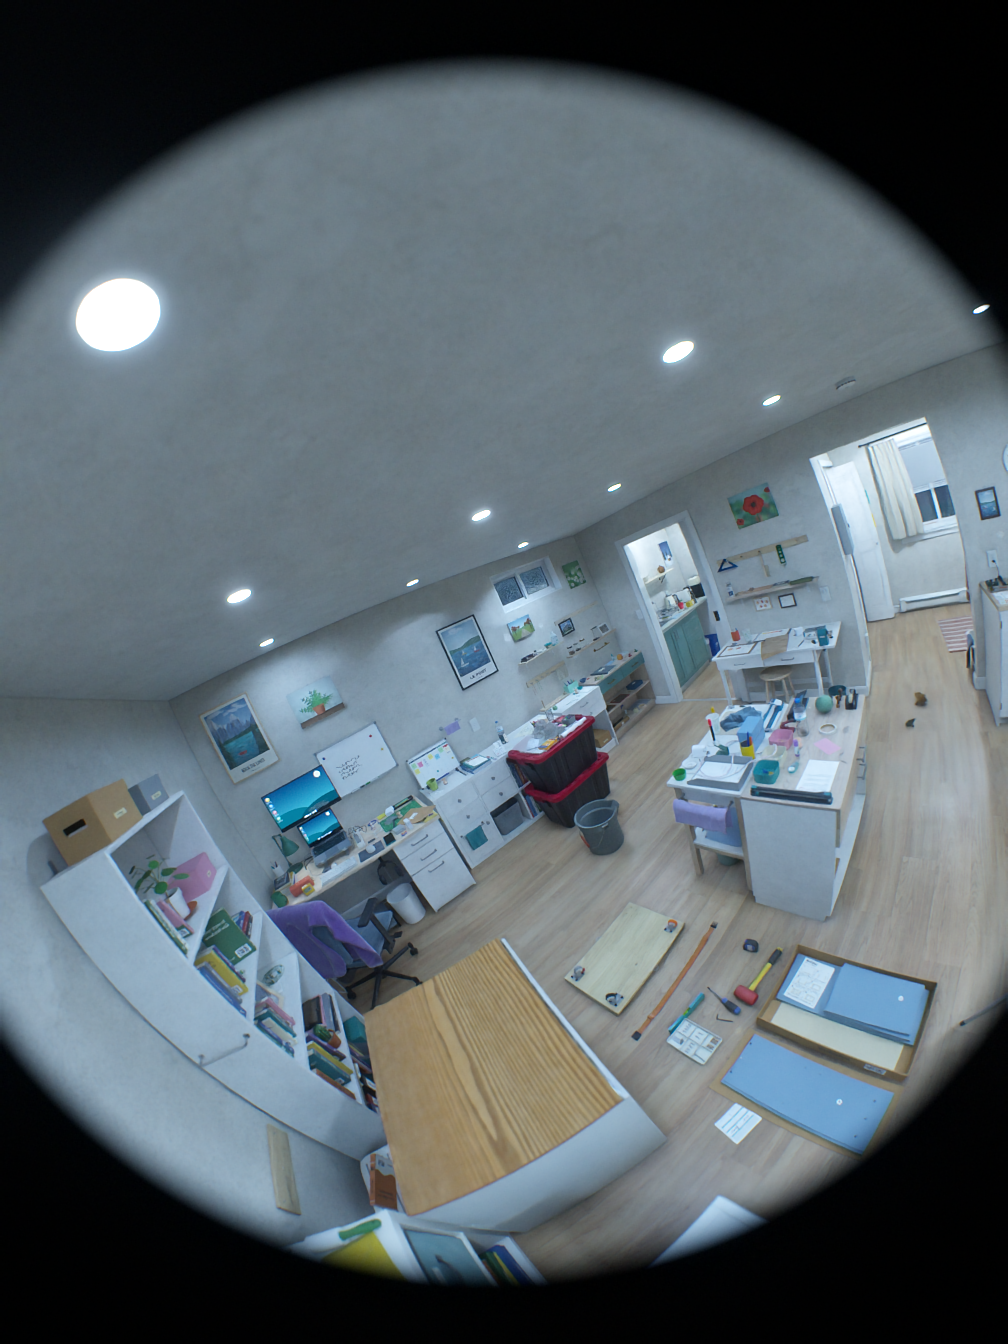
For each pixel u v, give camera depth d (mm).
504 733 3376
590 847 2464
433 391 654
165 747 1838
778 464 2218
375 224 238
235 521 759
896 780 1468
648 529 3508
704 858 1923
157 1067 437
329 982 2019
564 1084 584
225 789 2380
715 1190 356
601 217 293
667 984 1285
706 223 297
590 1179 481
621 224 308
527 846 2907
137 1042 447
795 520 2317
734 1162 424
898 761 1564
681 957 1388
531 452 1224
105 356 205
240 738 2475
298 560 1245
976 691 1420
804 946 1026
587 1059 634
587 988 1425
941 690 1711
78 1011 349
